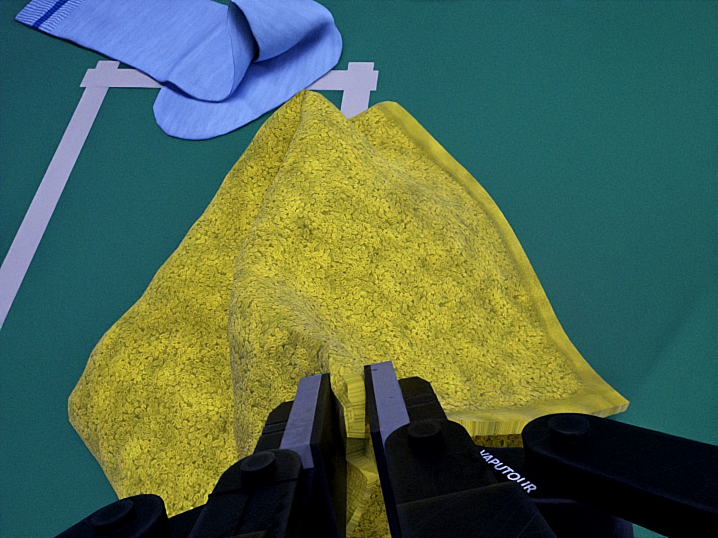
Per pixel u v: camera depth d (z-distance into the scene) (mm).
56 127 270
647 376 181
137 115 268
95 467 187
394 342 156
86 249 232
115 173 251
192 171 246
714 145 221
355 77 262
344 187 173
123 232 234
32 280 228
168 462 155
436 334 165
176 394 163
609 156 224
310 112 194
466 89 251
